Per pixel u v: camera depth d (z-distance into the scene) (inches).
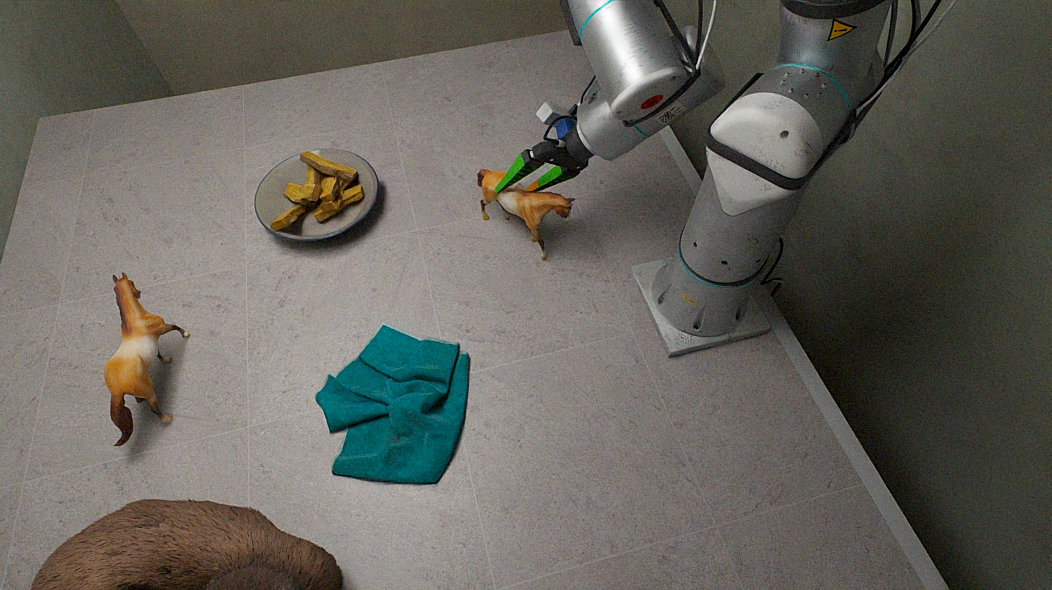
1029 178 35.16
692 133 75.83
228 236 42.46
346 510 31.92
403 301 39.19
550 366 36.41
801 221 57.19
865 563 30.14
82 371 36.76
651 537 30.93
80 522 31.86
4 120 47.75
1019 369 38.24
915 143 42.47
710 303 34.45
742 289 33.57
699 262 32.21
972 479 43.68
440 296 39.36
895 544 30.61
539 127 48.23
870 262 49.21
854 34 22.77
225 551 26.57
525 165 35.52
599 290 39.42
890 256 46.93
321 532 31.33
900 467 50.79
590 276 40.06
